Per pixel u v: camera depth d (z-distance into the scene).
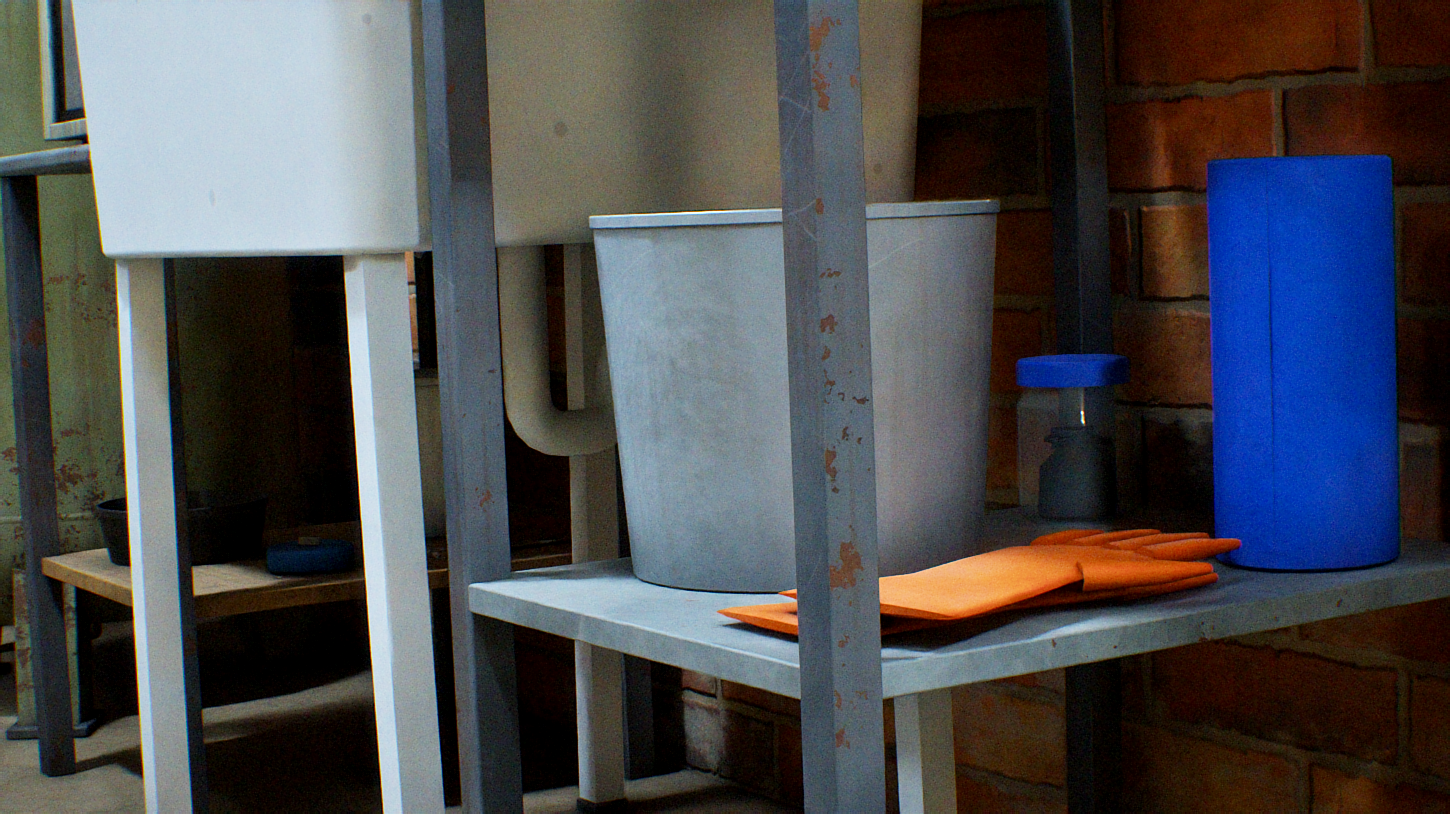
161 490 1.986
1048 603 1.329
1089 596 1.336
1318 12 1.615
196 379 2.719
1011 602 1.259
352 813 2.276
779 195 1.706
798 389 1.196
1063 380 1.658
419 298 2.669
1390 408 1.434
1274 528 1.428
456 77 1.495
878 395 1.420
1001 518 1.723
